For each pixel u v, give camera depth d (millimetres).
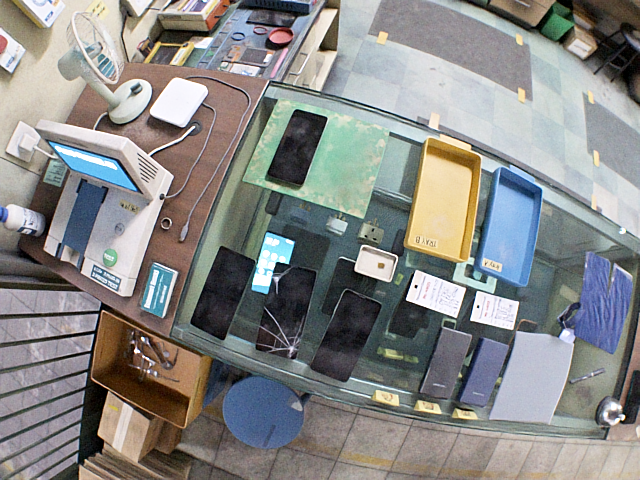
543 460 1283
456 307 546
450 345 521
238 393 972
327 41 1524
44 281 636
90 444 1114
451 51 1672
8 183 514
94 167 483
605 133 1599
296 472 1325
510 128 1590
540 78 1659
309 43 982
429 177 580
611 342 520
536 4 1452
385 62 1653
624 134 1602
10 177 515
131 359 1083
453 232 564
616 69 1715
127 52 754
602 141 1587
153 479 1057
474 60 1662
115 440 1012
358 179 581
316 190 579
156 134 606
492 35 1707
